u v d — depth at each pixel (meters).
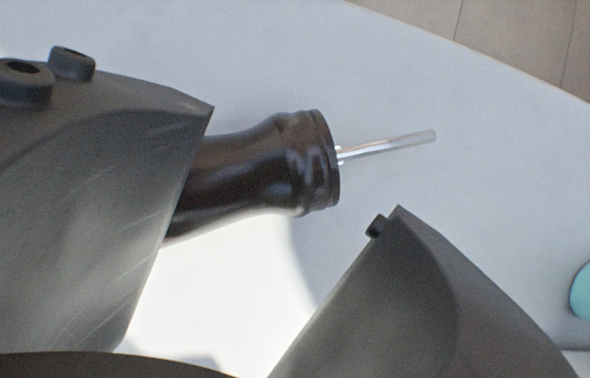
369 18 0.152
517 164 0.177
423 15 0.952
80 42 0.134
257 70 0.148
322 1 0.147
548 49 1.036
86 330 0.063
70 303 0.050
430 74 0.161
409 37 0.156
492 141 0.172
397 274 0.057
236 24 0.143
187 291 0.158
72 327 0.055
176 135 0.054
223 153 0.116
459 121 0.167
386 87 0.158
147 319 0.157
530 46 1.024
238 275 0.161
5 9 0.125
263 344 0.169
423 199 0.170
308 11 0.147
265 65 0.148
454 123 0.167
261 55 0.147
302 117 0.122
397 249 0.060
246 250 0.160
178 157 0.059
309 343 0.077
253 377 0.171
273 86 0.150
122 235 0.056
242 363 0.169
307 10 0.147
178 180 0.065
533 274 0.190
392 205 0.168
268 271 0.163
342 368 0.058
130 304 0.079
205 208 0.114
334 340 0.067
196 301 0.160
